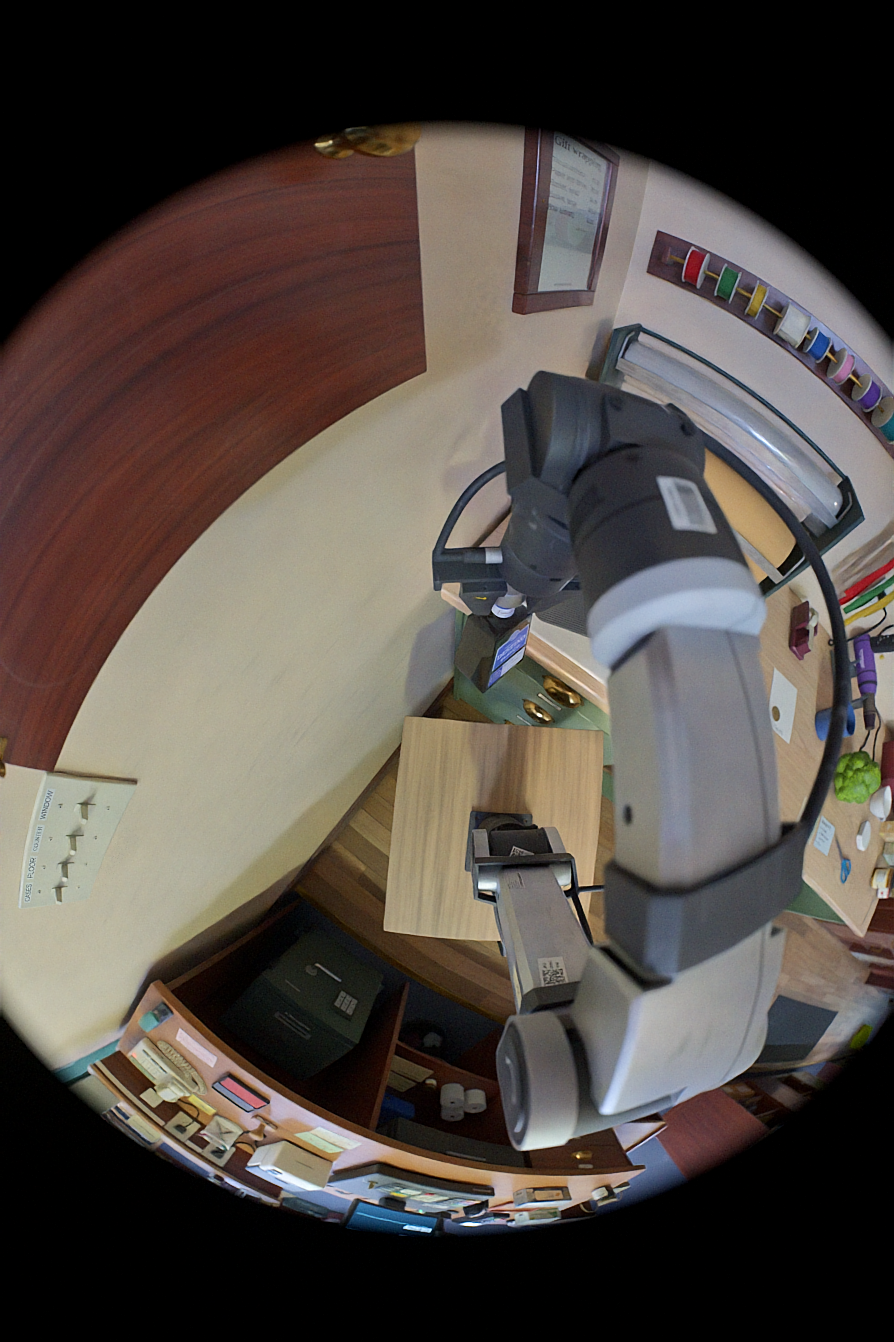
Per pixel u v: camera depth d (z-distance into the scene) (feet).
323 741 2.026
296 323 0.250
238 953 2.428
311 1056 1.939
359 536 1.144
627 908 0.210
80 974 0.540
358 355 0.365
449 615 2.664
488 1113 1.646
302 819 2.579
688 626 0.239
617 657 0.312
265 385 0.299
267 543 0.812
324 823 3.326
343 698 1.912
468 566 0.791
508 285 0.644
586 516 0.306
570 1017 0.249
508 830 1.181
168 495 0.297
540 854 0.974
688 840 0.188
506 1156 0.756
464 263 0.481
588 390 0.291
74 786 0.518
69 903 0.529
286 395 0.336
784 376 0.785
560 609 1.850
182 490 0.311
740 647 0.233
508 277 0.608
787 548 1.423
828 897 1.182
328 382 0.370
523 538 0.599
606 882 0.255
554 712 2.639
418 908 1.404
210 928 1.995
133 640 0.585
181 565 0.610
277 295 0.195
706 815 0.191
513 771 1.590
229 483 0.368
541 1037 0.212
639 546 0.248
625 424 0.283
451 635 3.089
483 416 1.207
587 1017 0.203
